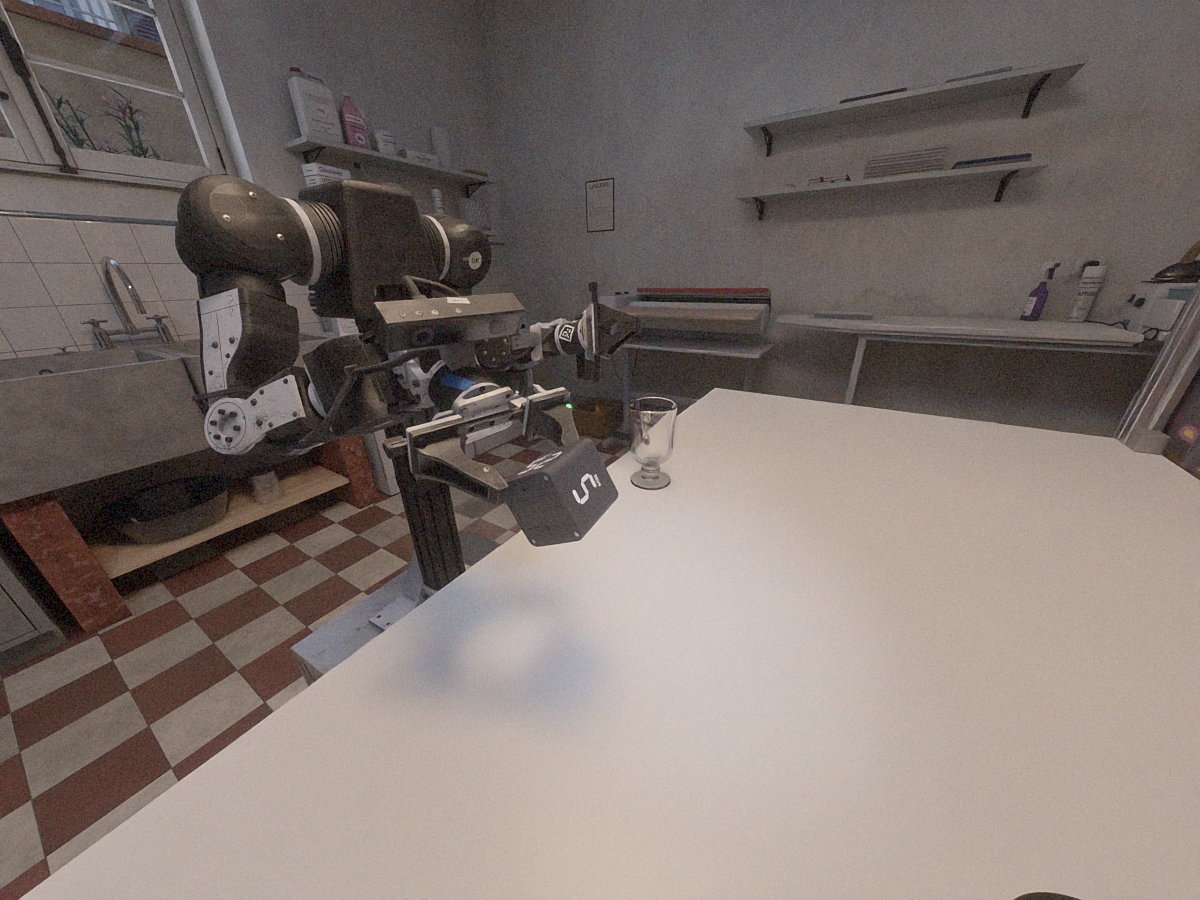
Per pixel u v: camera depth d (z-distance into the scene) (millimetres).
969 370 2054
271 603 1530
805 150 2088
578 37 2463
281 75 1959
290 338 465
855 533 552
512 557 518
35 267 1491
